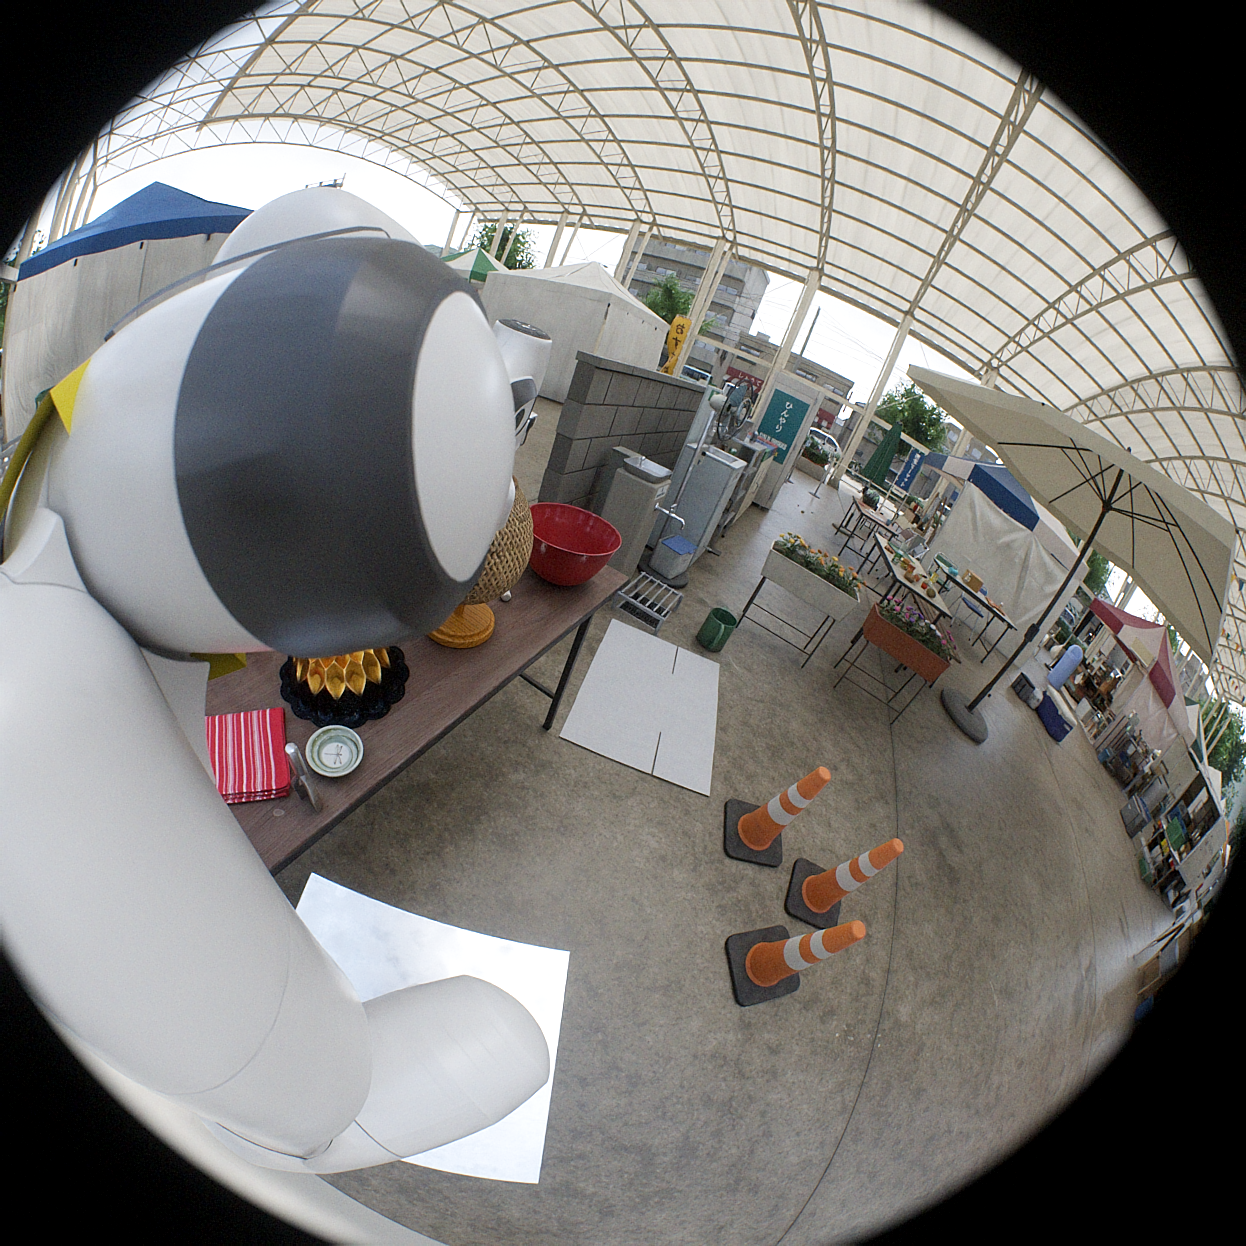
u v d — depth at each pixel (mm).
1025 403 1405
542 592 1096
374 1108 78
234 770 456
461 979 180
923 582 2888
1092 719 4107
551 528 1234
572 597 1120
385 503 57
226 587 52
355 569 58
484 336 73
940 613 2592
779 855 1365
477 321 71
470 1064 120
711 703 2001
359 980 338
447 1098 98
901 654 2168
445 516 71
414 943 411
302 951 74
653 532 3115
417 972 379
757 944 1047
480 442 73
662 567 2779
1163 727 2430
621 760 1575
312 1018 59
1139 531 1415
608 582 1238
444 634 832
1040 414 1302
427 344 57
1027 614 4526
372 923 410
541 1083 132
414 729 662
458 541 79
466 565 88
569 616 1050
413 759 635
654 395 2619
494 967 420
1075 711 4779
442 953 413
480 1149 184
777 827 1304
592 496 2666
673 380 2705
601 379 1955
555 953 460
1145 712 2825
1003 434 2492
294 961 66
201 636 65
